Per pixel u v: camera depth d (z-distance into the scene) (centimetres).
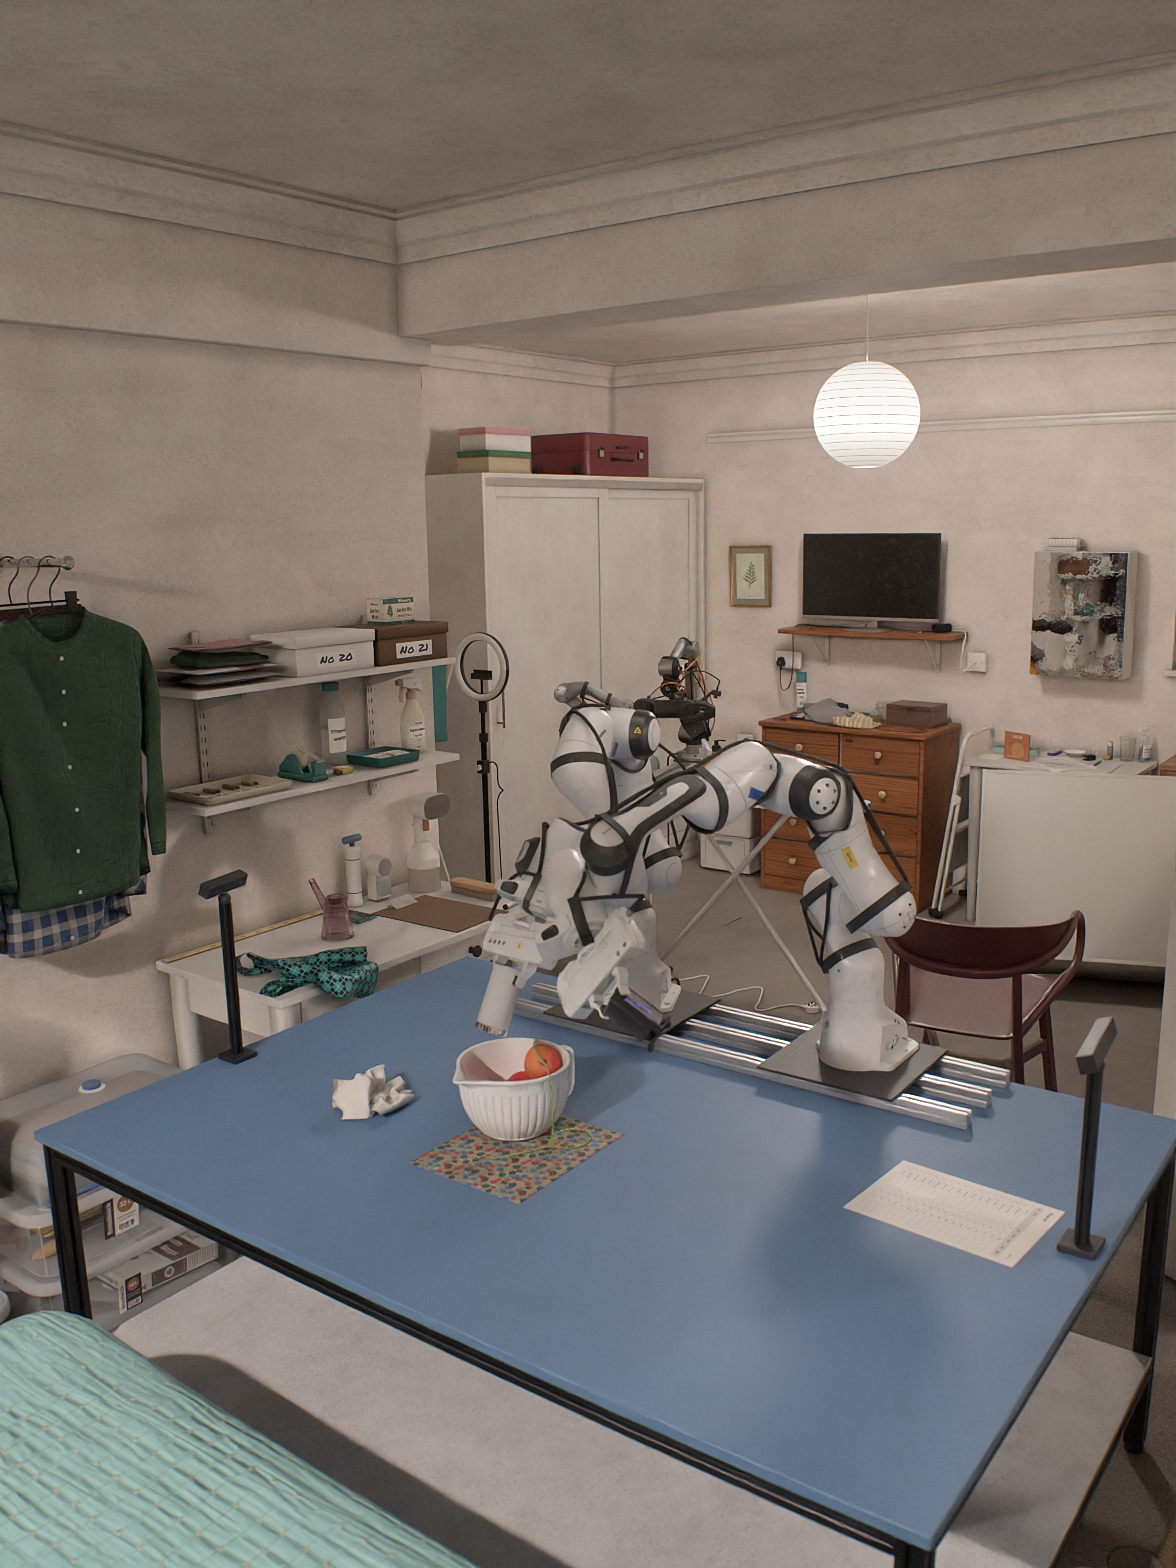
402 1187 225.1
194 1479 172.7
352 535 375.3
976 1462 155.0
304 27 220.5
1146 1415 253.3
